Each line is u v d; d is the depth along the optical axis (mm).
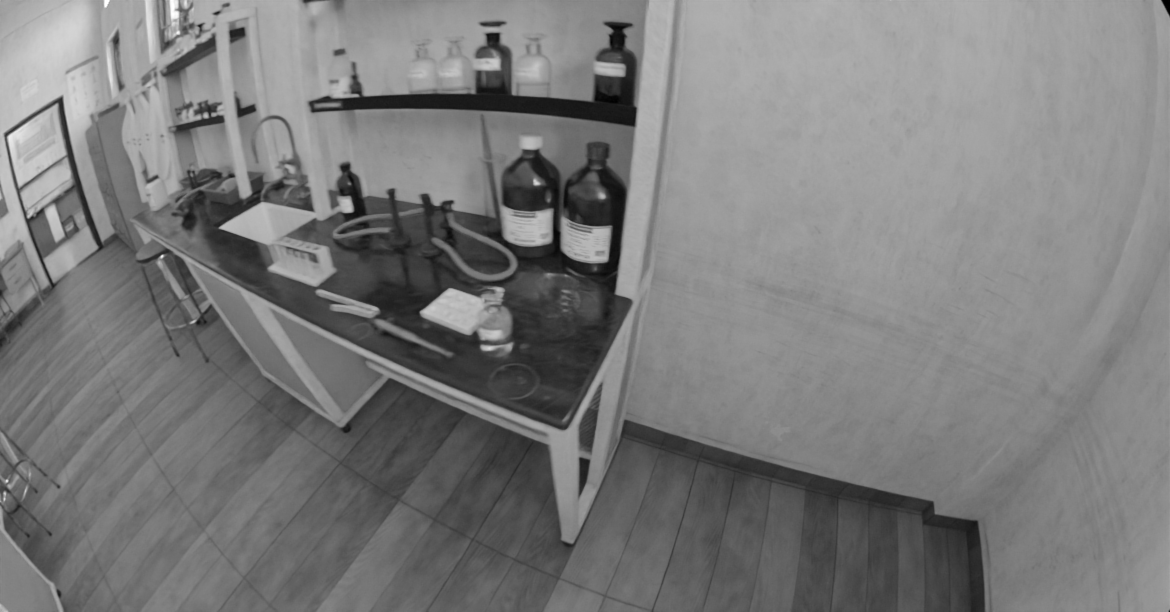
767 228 912
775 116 761
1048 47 297
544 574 1111
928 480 1061
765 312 1036
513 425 1306
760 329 1070
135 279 2353
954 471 988
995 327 715
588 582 1093
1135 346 321
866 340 939
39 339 1607
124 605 639
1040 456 708
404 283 879
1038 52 326
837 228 831
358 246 1013
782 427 1223
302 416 1521
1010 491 830
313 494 1251
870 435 1086
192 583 847
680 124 863
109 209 2669
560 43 854
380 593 1008
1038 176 477
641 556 1160
